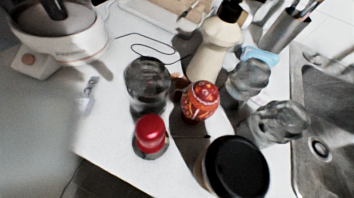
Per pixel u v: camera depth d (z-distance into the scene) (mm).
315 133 514
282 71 390
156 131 147
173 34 381
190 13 406
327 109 516
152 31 370
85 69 269
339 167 459
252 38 452
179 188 197
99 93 249
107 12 367
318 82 461
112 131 220
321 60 446
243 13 419
